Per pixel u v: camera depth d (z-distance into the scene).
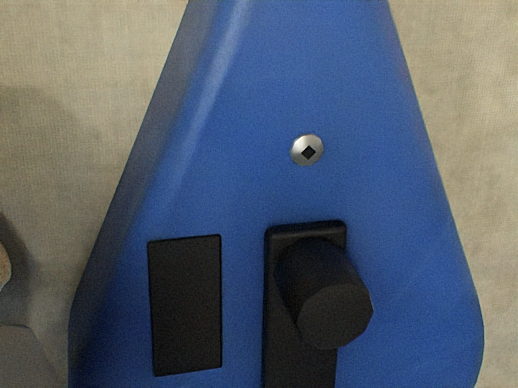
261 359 0.116
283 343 0.111
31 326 0.130
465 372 0.128
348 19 0.094
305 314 0.093
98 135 0.117
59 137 0.116
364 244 0.111
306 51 0.094
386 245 0.112
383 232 0.110
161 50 0.114
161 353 0.110
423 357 0.124
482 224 0.145
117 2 0.109
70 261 0.126
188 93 0.096
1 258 0.110
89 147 0.118
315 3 0.092
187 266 0.104
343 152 0.103
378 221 0.109
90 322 0.109
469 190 0.140
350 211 0.107
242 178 0.101
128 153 0.120
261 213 0.104
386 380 0.124
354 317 0.095
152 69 0.115
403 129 0.103
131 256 0.103
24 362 0.065
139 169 0.107
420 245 0.113
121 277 0.104
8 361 0.064
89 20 0.109
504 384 0.167
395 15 0.121
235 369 0.115
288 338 0.111
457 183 0.139
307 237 0.103
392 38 0.098
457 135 0.134
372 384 0.124
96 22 0.109
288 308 0.096
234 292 0.109
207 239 0.103
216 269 0.105
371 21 0.095
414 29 0.122
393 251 0.112
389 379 0.124
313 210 0.106
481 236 0.146
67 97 0.113
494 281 0.152
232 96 0.095
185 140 0.097
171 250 0.102
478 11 0.124
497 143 0.137
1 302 0.127
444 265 0.116
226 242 0.105
